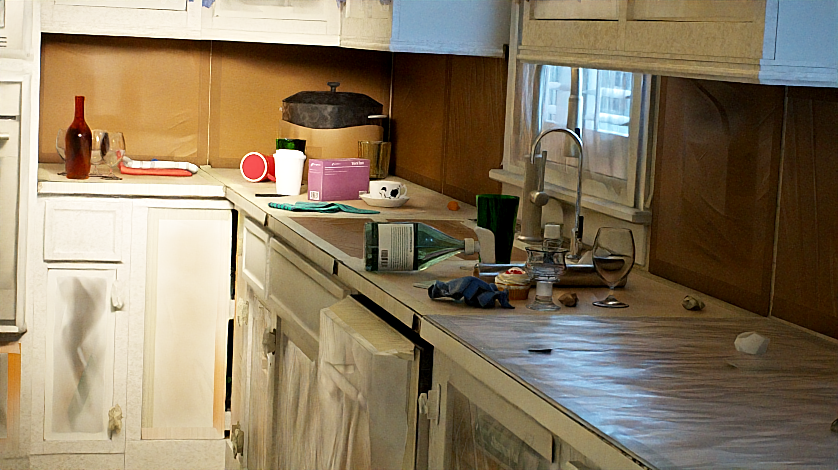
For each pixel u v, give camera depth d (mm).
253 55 5752
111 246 5094
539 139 3761
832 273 2862
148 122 5695
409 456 2988
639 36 2843
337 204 4561
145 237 5131
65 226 5050
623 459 2011
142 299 5151
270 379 4518
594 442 2104
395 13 4514
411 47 4528
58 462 5153
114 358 5153
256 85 5766
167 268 5169
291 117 5483
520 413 2480
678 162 3493
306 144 5445
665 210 3554
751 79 2426
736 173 3189
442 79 5249
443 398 2880
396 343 3041
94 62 5621
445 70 5216
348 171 4863
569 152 3886
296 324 4058
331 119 5427
